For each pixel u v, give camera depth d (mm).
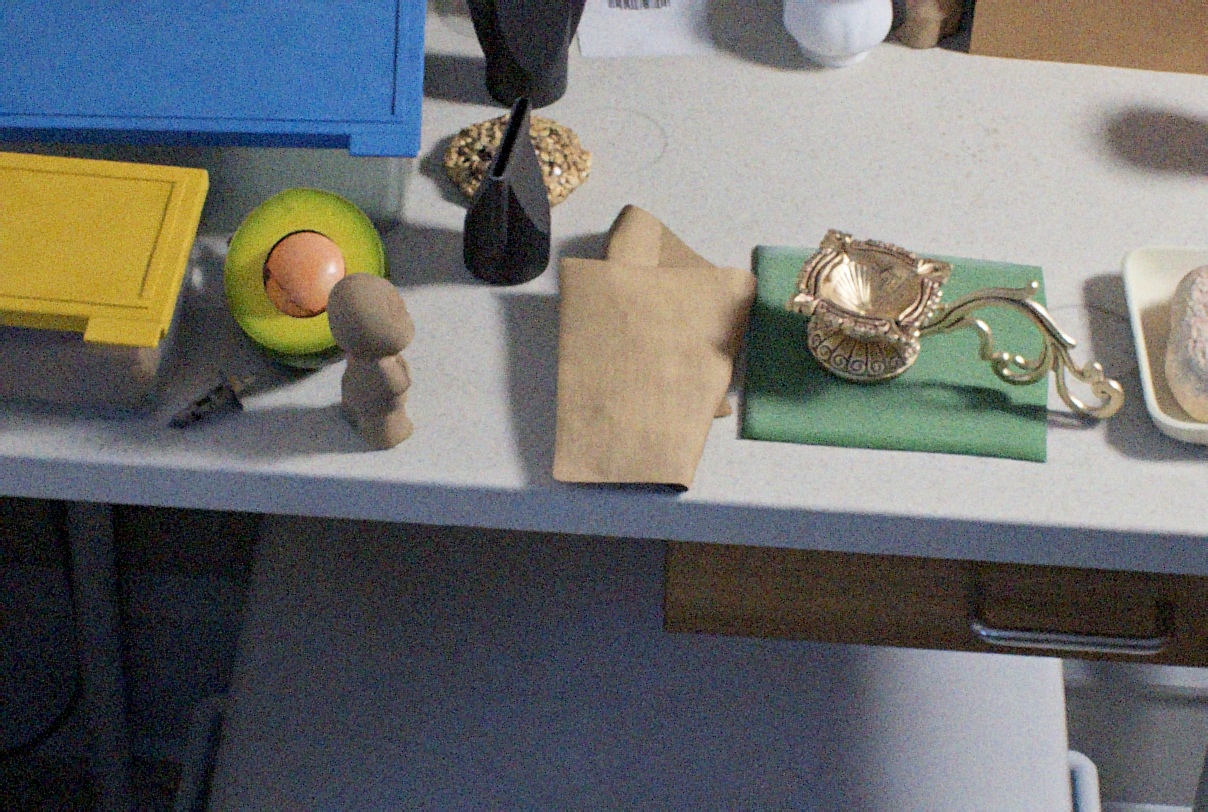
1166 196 1913
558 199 1881
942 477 1730
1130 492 1727
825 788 2255
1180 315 1787
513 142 1826
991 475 1733
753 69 1989
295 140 1802
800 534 1723
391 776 2249
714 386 1751
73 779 2746
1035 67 2001
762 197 1898
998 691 2327
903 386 1779
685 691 2317
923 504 1714
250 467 1718
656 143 1932
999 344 1807
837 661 2343
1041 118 1964
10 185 1754
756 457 1736
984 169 1925
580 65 1986
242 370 1772
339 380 1769
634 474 1704
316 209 1764
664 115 1952
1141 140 1951
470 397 1763
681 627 1816
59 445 1724
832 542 1725
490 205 1780
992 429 1756
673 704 2307
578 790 2245
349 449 1730
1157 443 1756
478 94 1961
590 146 1928
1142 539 1711
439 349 1791
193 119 1802
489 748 2271
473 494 1717
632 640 2351
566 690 2313
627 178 1907
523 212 1798
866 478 1727
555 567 2403
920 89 1981
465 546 2415
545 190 1829
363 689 2307
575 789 2246
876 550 1727
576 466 1707
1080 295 1844
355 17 1878
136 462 1718
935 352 1800
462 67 1980
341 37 1863
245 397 1756
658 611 2373
